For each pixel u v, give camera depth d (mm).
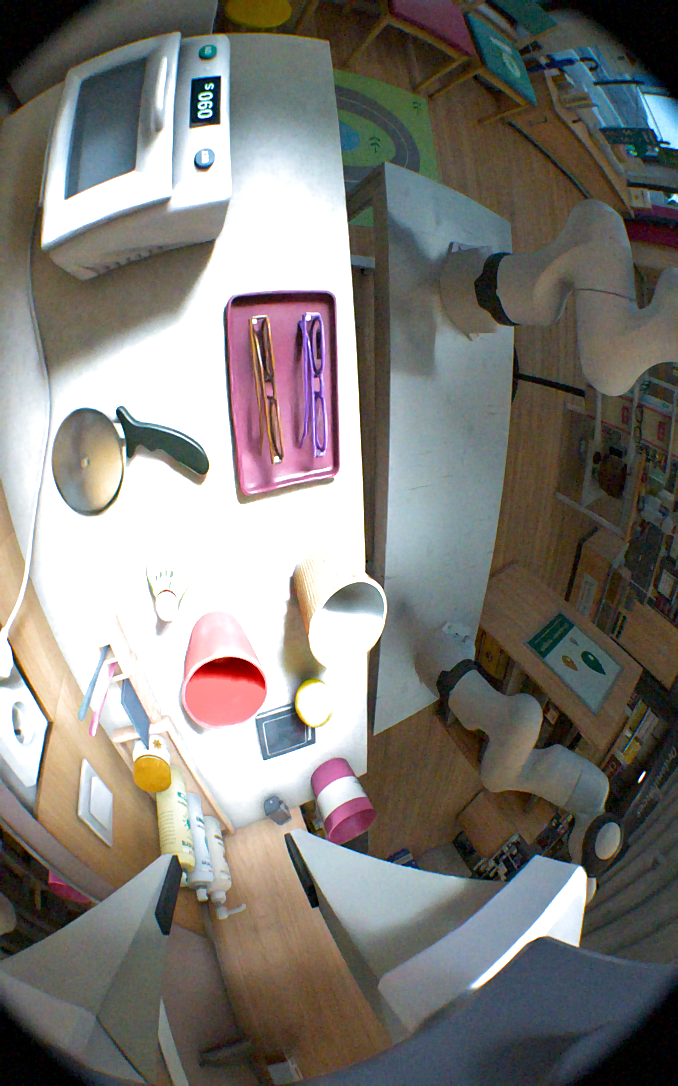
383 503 673
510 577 2159
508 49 405
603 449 2033
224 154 164
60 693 303
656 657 3235
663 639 3097
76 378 253
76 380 254
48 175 90
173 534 364
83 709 252
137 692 383
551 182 1260
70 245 140
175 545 370
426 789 3250
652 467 1503
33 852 125
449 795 3782
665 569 2989
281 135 236
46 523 283
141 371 287
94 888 191
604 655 1421
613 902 1489
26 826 137
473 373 632
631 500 1595
